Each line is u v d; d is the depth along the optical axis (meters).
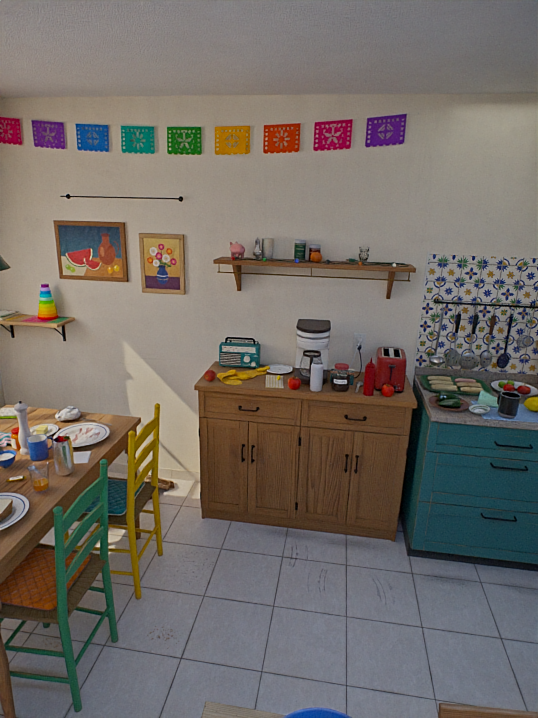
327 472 2.694
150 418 3.253
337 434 2.607
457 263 2.643
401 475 2.621
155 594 2.359
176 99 2.619
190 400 3.163
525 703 1.872
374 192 2.604
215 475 2.816
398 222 2.631
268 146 2.605
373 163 2.562
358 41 1.699
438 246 2.636
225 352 2.895
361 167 2.577
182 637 2.127
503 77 2.094
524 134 2.412
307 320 2.753
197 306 2.959
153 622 2.200
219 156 2.674
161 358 3.104
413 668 2.008
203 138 2.658
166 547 2.687
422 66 1.970
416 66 1.973
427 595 2.395
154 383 3.167
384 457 2.612
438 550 2.535
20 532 1.645
